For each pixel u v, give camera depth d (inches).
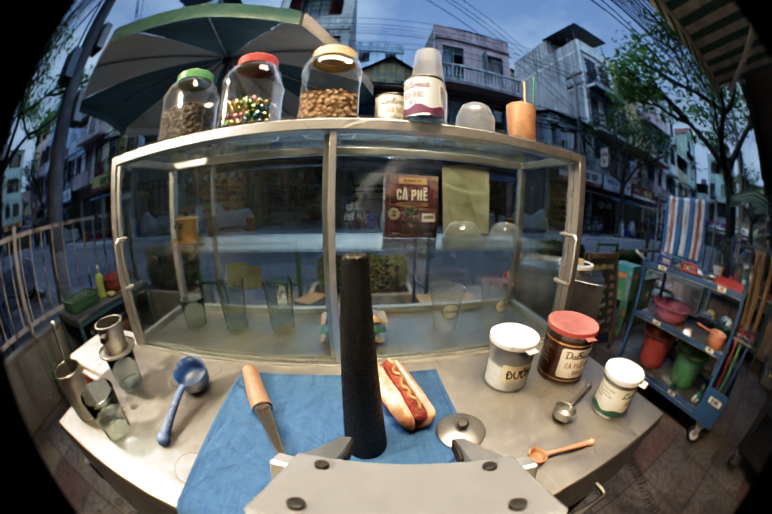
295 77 59.75
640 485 19.61
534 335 16.07
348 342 9.46
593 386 14.80
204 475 6.84
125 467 4.04
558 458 9.50
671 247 86.74
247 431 10.84
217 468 7.63
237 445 9.62
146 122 48.86
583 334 14.45
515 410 13.97
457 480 2.69
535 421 12.71
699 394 25.32
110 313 47.13
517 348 14.78
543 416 13.00
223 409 11.94
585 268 52.67
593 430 10.72
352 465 3.10
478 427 12.55
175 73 38.70
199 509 4.75
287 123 14.40
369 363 9.80
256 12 21.65
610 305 70.20
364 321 9.42
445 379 17.74
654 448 26.12
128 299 14.02
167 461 6.40
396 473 2.95
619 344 71.74
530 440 11.28
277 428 11.71
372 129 15.57
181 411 10.37
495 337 16.08
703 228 65.09
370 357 9.80
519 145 17.46
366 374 9.80
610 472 9.89
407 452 11.18
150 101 41.50
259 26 29.55
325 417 13.32
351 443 5.68
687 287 77.97
